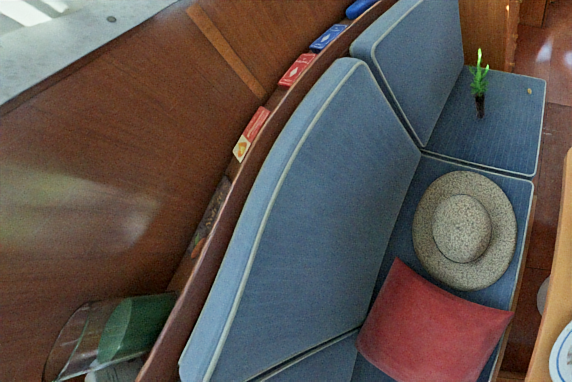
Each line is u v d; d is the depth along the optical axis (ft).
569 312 0.697
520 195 1.970
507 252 1.603
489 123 2.469
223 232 0.298
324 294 0.671
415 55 1.611
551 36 6.205
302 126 0.730
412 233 1.642
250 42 0.638
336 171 0.925
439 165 2.126
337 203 0.927
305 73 0.852
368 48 1.113
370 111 1.190
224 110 0.518
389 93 1.430
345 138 0.984
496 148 2.275
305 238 0.647
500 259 1.553
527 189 2.014
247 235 0.359
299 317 0.426
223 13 0.402
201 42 0.320
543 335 0.623
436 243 1.414
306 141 0.723
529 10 6.106
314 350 0.421
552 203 3.226
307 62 0.974
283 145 0.653
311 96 0.841
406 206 1.820
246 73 0.649
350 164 1.042
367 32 1.192
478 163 2.183
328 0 1.195
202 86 0.364
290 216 0.581
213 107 0.442
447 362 0.753
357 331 0.885
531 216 2.179
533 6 5.962
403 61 1.456
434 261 1.495
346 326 0.766
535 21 6.376
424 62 1.793
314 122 0.768
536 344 0.610
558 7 7.615
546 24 6.659
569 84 4.935
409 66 1.558
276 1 0.741
